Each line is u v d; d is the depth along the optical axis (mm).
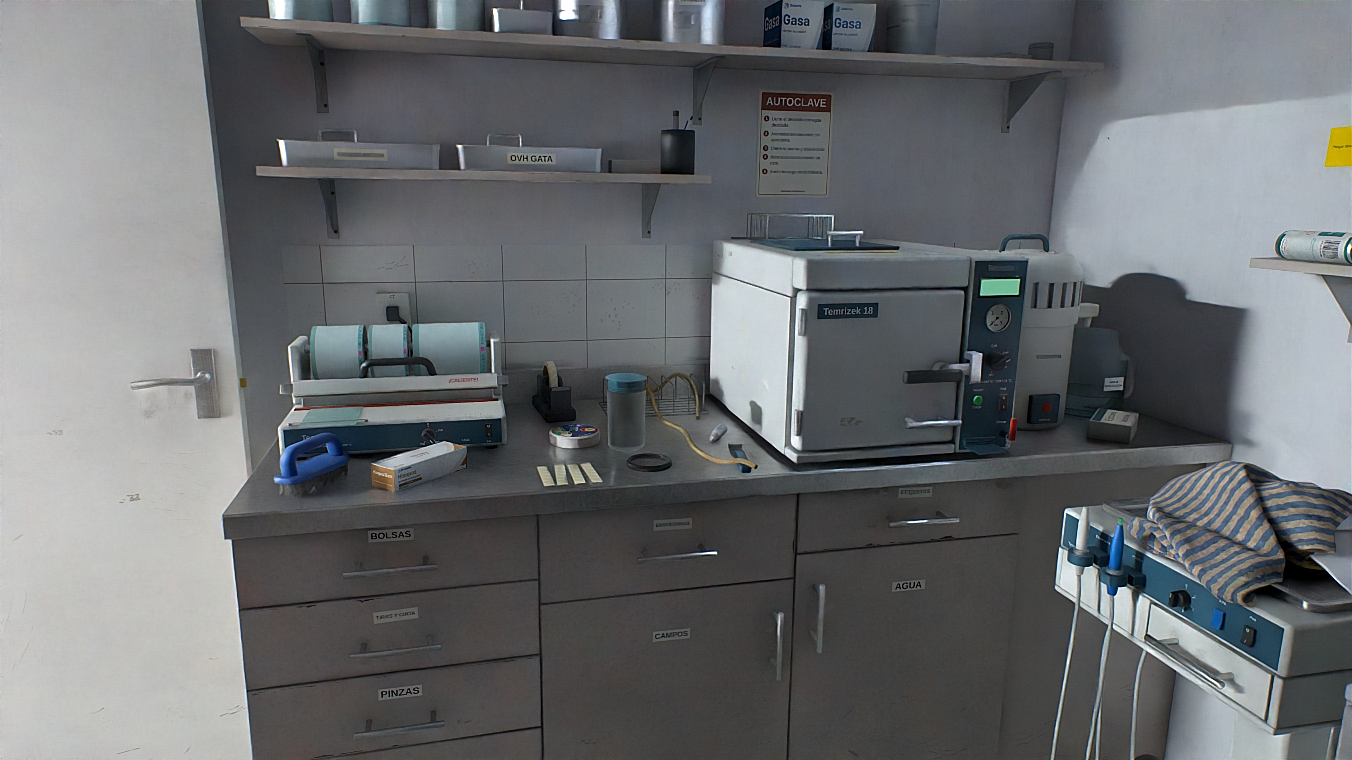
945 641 1795
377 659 1505
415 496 1450
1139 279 2053
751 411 1827
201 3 1686
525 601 1549
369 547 1459
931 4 1965
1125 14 2069
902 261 1557
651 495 1530
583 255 2058
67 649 1853
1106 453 1751
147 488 1818
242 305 1904
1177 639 1380
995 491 1745
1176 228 1944
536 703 1597
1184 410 1943
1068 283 1821
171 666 1909
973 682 1835
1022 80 2178
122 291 1728
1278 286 1713
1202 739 1941
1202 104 1868
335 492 1466
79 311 1719
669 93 2029
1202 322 1887
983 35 2188
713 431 1791
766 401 1732
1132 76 2053
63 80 1632
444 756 1575
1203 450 1809
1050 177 2320
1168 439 1840
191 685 1928
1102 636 1922
